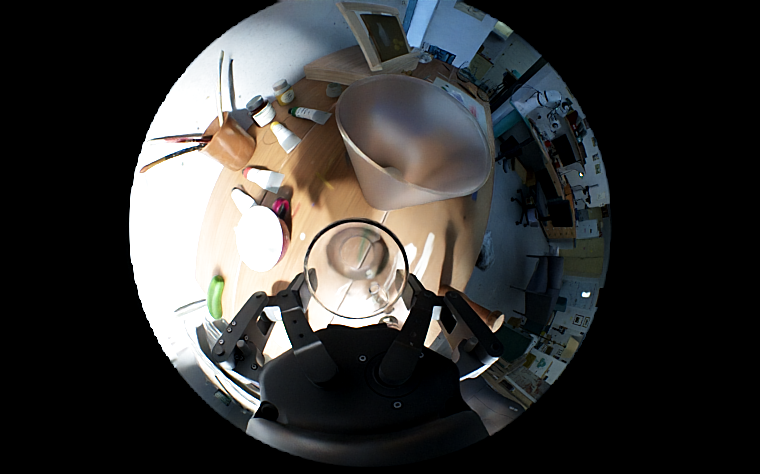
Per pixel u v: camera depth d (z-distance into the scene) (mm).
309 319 207
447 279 235
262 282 204
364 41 119
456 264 239
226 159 158
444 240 240
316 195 226
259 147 222
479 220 252
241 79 93
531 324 879
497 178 1219
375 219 232
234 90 102
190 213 145
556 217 553
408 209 238
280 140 216
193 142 76
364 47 133
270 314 62
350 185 233
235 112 152
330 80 247
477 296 1076
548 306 443
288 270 212
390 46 156
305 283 92
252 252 181
